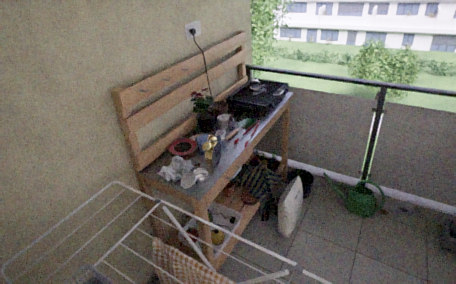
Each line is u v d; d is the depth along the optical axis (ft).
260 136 5.685
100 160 4.150
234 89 6.787
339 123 6.773
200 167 4.583
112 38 3.908
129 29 4.121
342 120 6.696
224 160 4.697
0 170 3.053
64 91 3.479
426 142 5.901
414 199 6.686
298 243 6.334
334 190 7.140
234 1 6.424
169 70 4.697
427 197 6.438
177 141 5.090
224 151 4.880
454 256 5.796
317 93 6.724
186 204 6.418
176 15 4.903
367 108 6.243
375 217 6.783
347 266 5.778
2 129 2.990
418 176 6.326
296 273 5.734
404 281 5.434
